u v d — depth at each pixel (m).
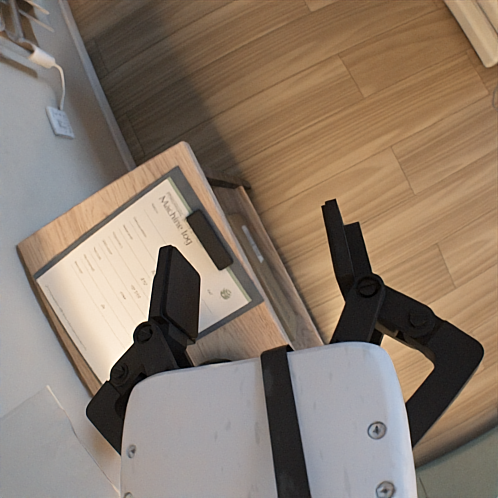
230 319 0.545
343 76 1.267
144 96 1.351
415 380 1.263
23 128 0.775
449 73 1.221
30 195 0.707
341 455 0.092
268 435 0.102
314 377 0.112
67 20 1.312
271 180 1.306
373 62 1.253
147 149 1.354
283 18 1.285
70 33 1.313
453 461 1.123
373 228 1.270
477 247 1.226
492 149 1.210
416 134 1.244
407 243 1.257
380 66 1.251
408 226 1.256
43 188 0.763
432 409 0.104
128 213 0.558
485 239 1.222
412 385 1.264
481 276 1.226
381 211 1.266
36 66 0.946
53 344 0.574
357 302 0.132
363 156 1.268
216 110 1.322
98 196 0.568
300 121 1.289
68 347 0.583
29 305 0.566
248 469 0.096
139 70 1.351
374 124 1.260
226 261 0.534
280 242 1.308
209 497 0.093
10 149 0.698
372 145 1.263
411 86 1.240
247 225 1.079
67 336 0.582
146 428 0.118
